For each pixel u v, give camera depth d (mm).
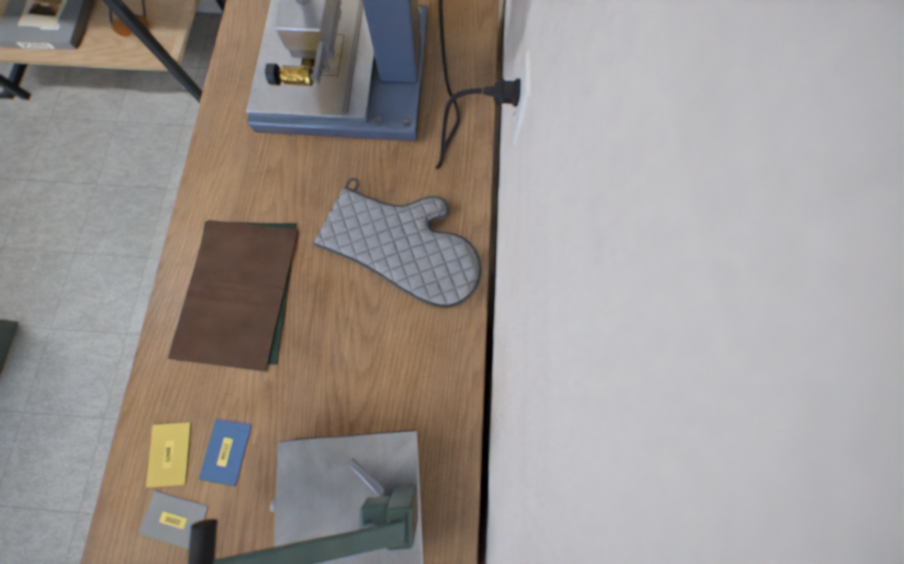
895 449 71
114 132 1766
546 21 410
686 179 141
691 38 144
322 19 644
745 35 116
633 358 172
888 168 75
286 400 655
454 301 675
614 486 183
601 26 241
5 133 1769
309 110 739
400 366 668
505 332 560
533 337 376
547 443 302
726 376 115
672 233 148
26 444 1437
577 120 278
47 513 1379
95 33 1587
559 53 344
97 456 1425
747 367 107
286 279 703
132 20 1329
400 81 766
